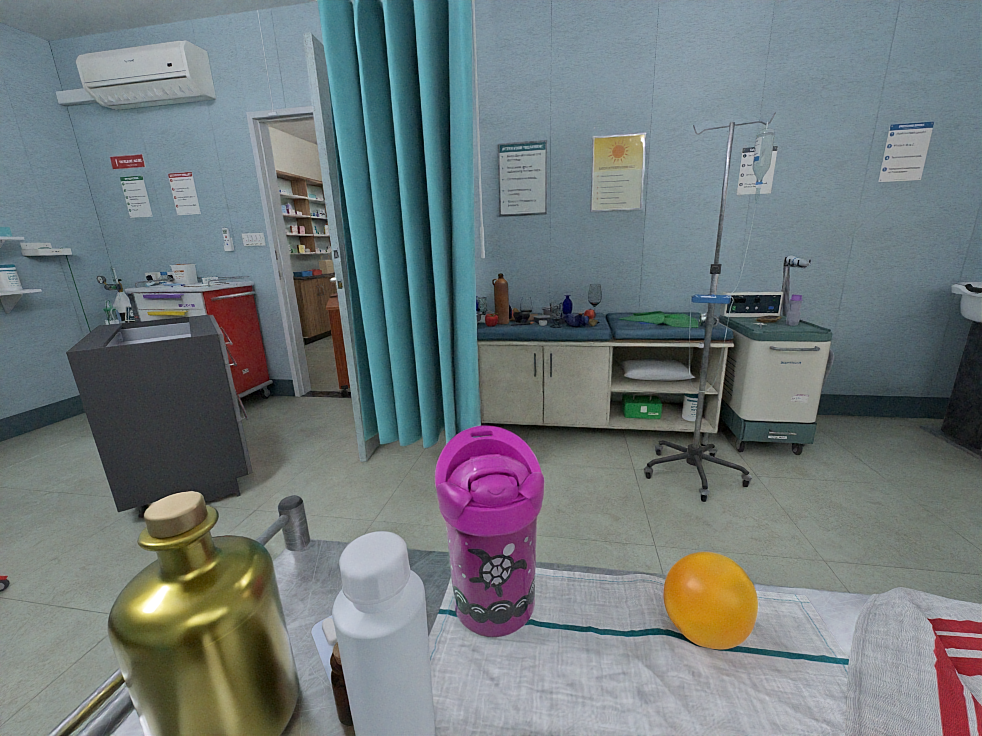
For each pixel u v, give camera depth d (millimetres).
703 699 288
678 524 1786
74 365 1642
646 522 1805
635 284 2811
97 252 3384
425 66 1453
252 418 3084
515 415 2559
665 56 2432
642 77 2479
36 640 1338
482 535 301
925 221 2436
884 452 2318
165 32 2884
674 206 2640
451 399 1827
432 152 1532
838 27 2263
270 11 2731
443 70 1569
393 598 222
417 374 1779
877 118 2342
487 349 2471
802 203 2517
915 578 1468
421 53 1435
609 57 2480
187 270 3169
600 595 377
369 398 1964
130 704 344
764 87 2392
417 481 2179
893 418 2739
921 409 2712
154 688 223
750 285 2691
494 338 2434
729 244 2646
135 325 2325
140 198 3264
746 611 300
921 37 2216
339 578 407
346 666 221
